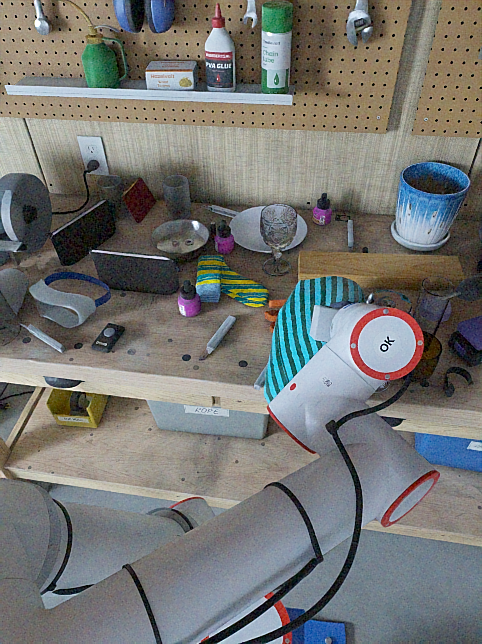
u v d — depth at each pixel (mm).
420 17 1047
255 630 627
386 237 1311
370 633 1449
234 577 388
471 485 1503
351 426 517
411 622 1466
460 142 1216
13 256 1183
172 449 1618
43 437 1664
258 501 440
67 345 1067
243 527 414
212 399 1138
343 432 517
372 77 1122
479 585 1531
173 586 371
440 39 1048
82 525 504
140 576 375
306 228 1316
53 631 338
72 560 480
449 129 1175
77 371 1038
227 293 1162
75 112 1299
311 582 1551
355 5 1030
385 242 1296
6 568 363
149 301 1159
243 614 640
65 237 1216
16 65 1236
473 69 1078
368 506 464
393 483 476
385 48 1077
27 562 395
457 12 1010
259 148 1312
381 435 508
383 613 1485
